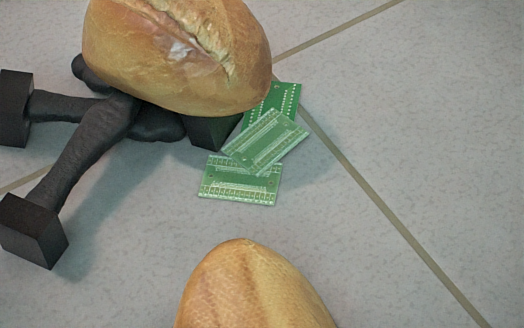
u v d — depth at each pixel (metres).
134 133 0.778
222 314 0.619
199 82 0.710
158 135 0.779
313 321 0.621
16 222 0.710
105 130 0.754
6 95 0.776
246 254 0.641
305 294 0.635
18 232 0.706
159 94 0.721
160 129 0.779
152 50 0.709
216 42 0.710
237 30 0.718
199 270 0.641
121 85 0.743
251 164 0.773
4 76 0.786
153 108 0.788
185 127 0.778
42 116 0.779
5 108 0.769
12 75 0.787
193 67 0.708
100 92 0.813
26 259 0.736
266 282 0.628
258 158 0.776
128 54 0.718
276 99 0.811
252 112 0.805
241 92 0.719
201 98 0.716
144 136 0.777
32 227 0.706
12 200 0.720
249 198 0.757
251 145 0.784
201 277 0.637
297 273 0.646
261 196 0.758
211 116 0.733
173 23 0.707
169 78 0.711
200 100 0.718
